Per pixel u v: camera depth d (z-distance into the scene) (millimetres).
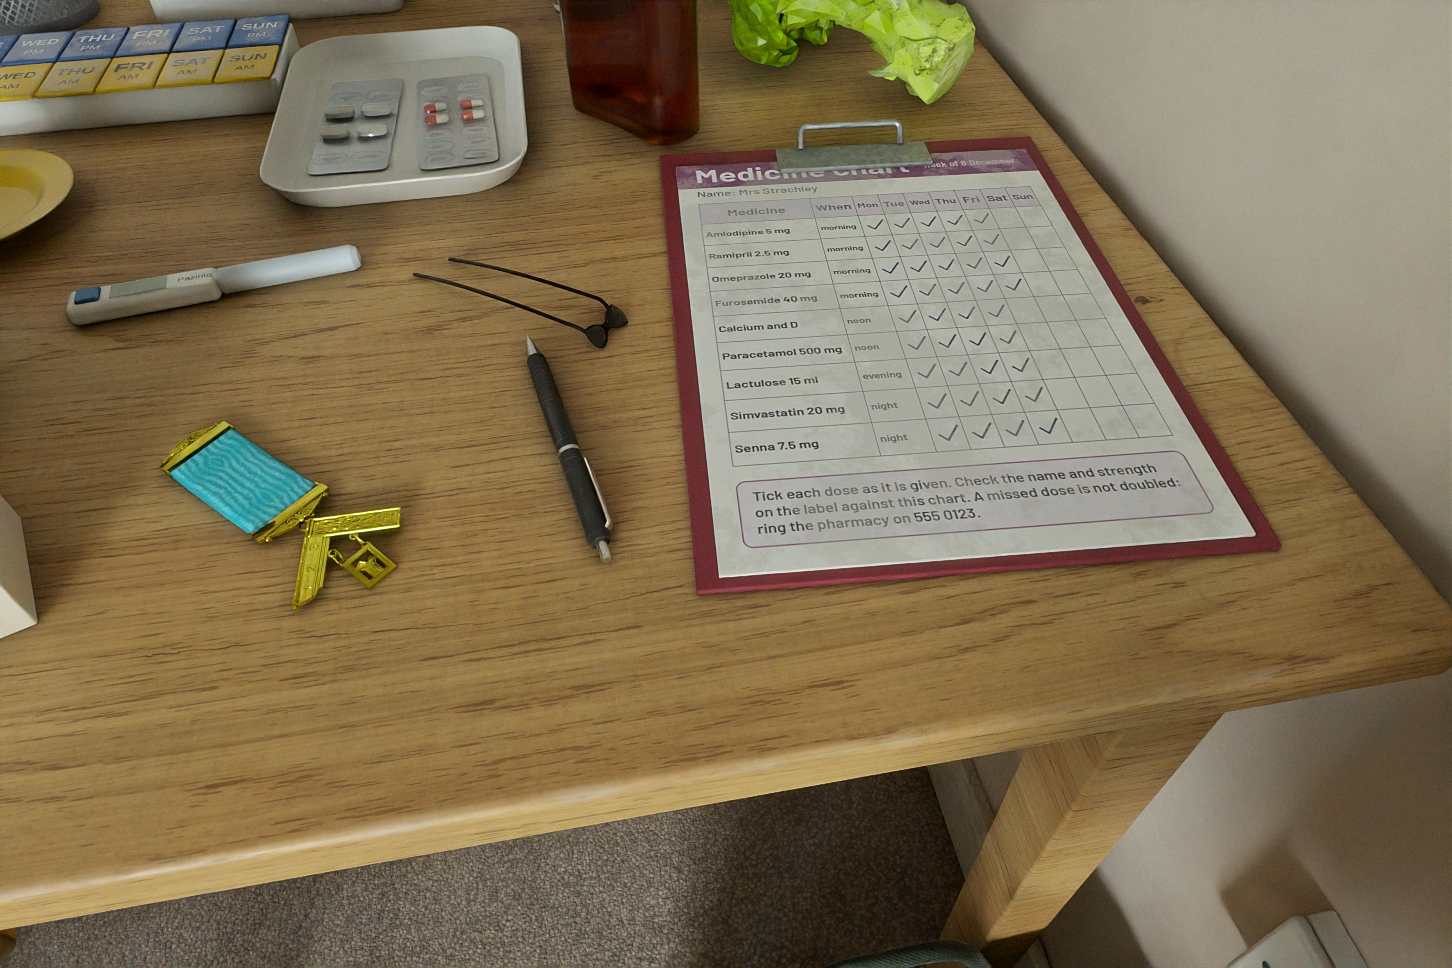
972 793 946
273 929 975
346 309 474
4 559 344
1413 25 360
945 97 622
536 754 314
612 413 423
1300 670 335
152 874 291
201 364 446
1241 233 470
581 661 337
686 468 397
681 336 454
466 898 995
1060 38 613
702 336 451
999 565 361
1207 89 480
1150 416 413
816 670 334
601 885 1003
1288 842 497
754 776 315
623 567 365
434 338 458
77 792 306
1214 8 467
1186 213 510
